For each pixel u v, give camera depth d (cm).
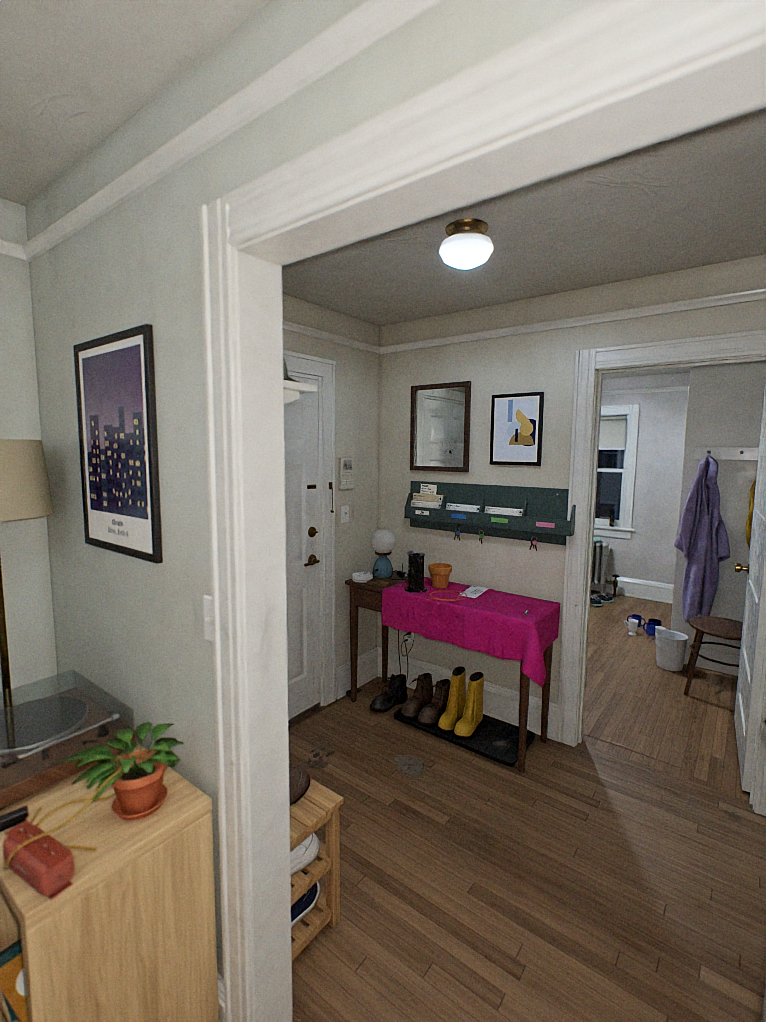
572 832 207.8
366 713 300.5
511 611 249.3
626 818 216.0
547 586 271.5
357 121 80.5
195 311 112.6
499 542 286.9
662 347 227.4
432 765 251.3
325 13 82.7
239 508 107.6
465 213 170.7
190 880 117.3
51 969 94.0
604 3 55.8
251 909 118.9
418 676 305.6
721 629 320.7
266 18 91.1
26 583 176.7
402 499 326.9
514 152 67.9
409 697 320.5
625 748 267.2
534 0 62.3
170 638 132.1
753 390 337.0
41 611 181.1
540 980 149.5
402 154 74.3
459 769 248.4
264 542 113.2
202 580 120.2
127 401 133.2
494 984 148.3
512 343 272.2
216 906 129.1
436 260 212.9
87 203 135.5
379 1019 138.9
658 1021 139.0
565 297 253.1
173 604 129.6
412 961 154.8
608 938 162.6
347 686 324.6
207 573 118.6
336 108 82.9
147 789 113.3
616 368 241.2
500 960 155.3
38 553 179.0
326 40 80.4
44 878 92.2
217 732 118.1
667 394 513.6
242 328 104.2
